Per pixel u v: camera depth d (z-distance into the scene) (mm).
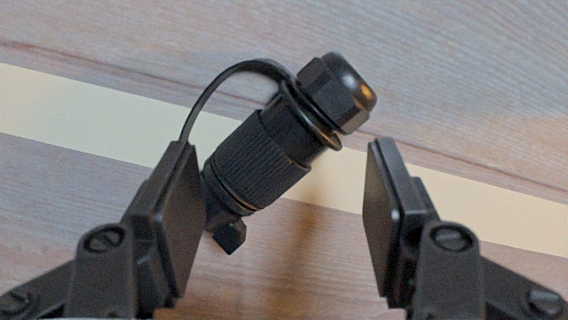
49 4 145
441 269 76
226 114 168
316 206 189
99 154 171
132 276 78
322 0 153
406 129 177
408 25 159
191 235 117
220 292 206
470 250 80
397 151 112
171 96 163
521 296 75
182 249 108
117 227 90
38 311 75
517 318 71
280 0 151
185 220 111
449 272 75
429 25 159
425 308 68
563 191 198
